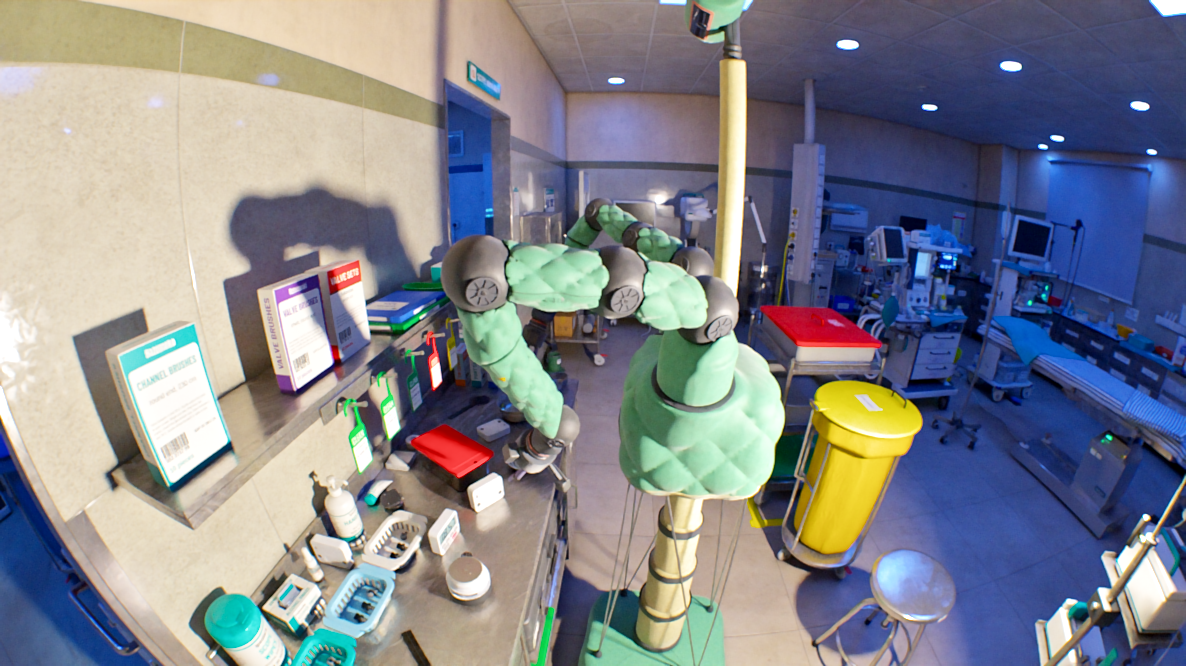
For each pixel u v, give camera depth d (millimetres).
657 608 1099
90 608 799
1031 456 1834
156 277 446
